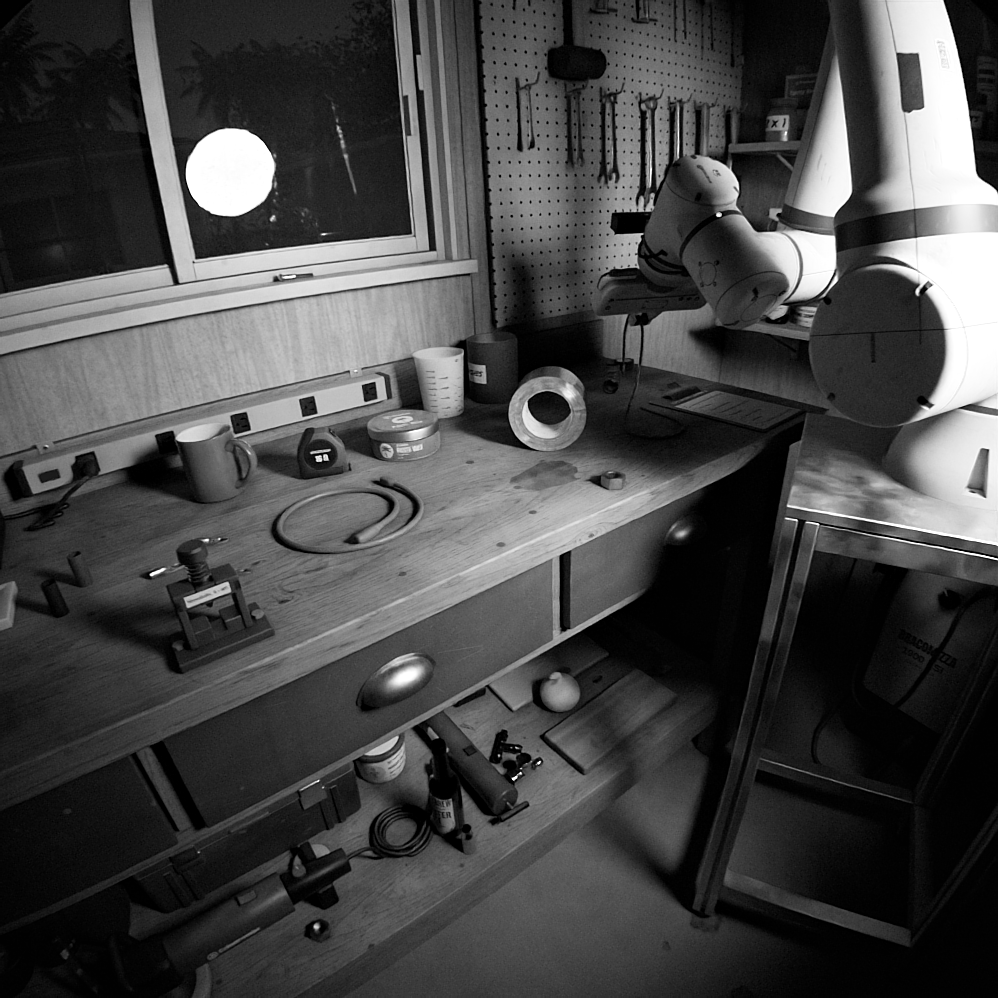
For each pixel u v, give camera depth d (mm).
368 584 636
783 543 713
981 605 1187
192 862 904
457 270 1135
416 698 721
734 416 1038
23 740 449
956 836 1198
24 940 775
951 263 482
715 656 1341
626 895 1173
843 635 1784
